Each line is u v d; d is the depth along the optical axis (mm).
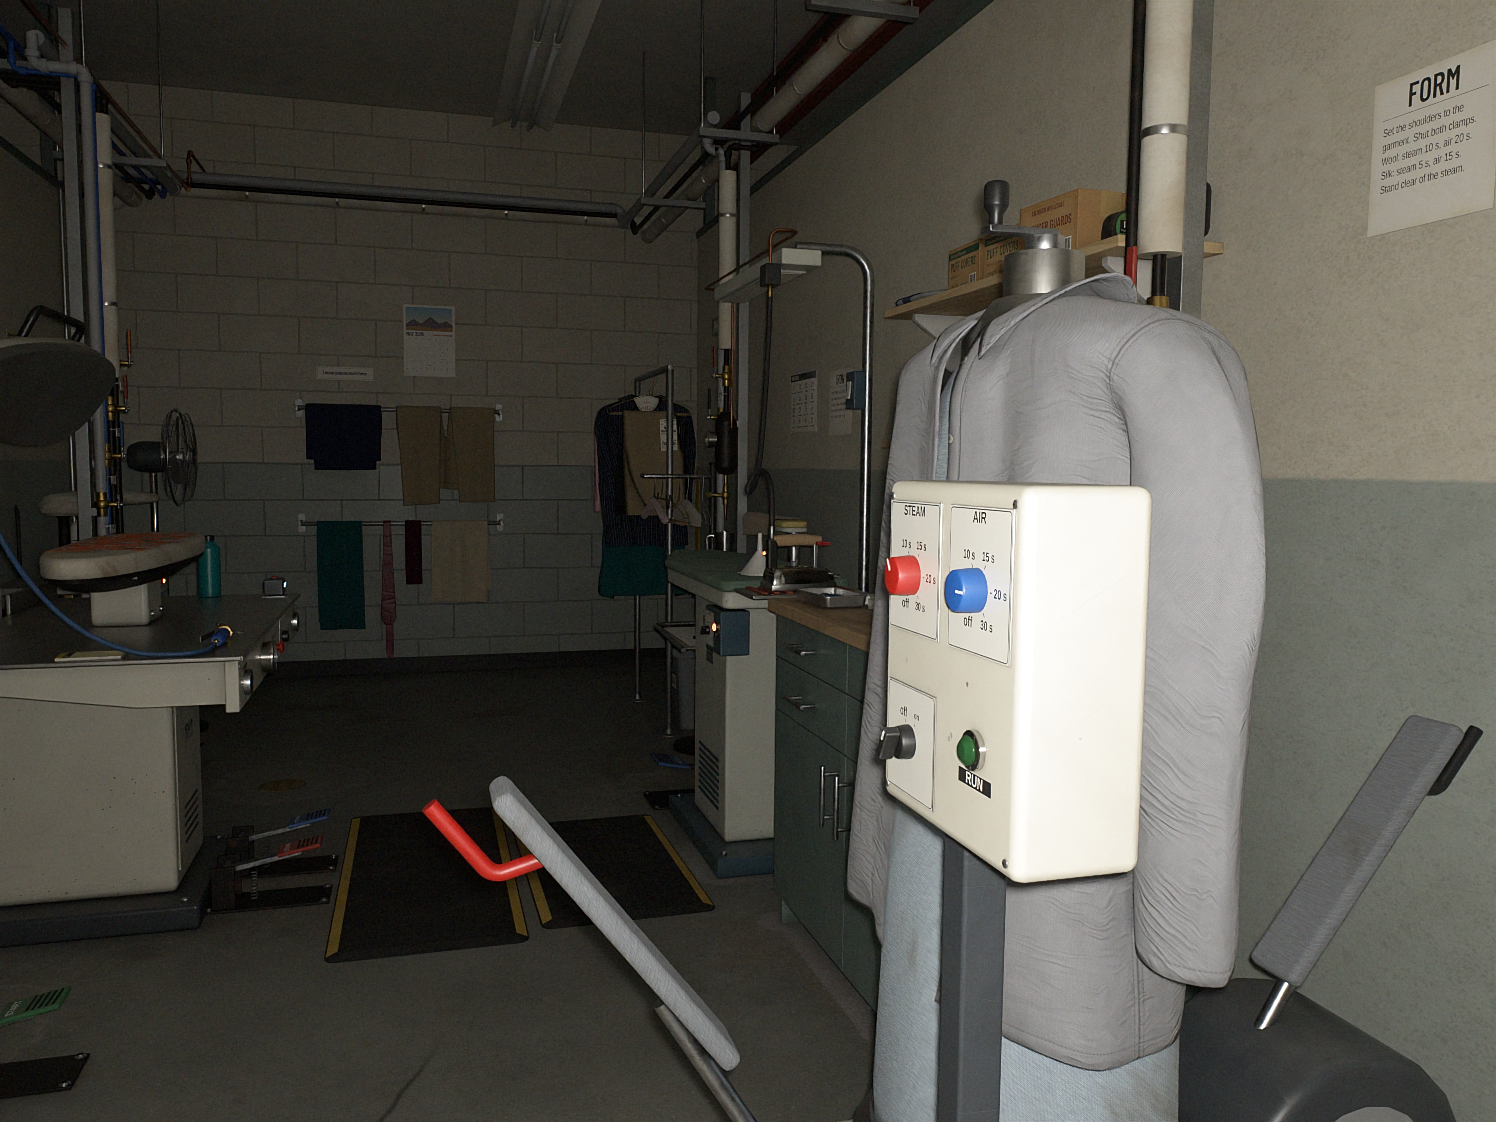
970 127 2982
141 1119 2121
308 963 2786
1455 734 1461
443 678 6467
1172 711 999
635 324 6832
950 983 946
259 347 6252
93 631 2963
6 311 4317
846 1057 2370
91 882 2982
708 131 4339
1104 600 761
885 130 3522
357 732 5160
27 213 4566
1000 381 1174
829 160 4003
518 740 5042
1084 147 2474
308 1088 2232
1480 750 1567
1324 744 1839
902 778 931
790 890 2918
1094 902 1089
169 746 3012
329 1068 2306
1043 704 754
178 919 2958
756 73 5725
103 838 2981
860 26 3368
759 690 3511
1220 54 2052
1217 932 1005
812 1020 2526
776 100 4125
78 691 2613
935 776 875
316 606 6450
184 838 3126
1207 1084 1430
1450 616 1610
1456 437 1596
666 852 3576
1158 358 1019
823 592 2980
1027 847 761
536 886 3287
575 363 6750
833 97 6086
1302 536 1878
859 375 3331
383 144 6345
